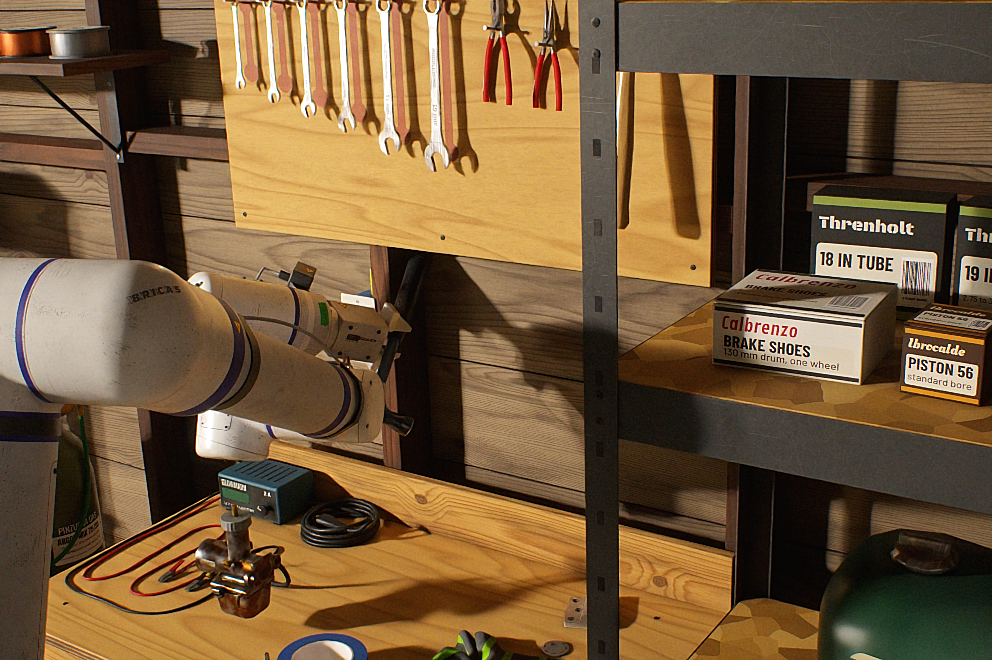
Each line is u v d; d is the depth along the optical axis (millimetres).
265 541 2008
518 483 2038
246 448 1658
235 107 2010
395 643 1701
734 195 1594
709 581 1743
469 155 1782
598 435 1243
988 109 1478
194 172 2260
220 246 2275
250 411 1347
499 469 2053
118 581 1896
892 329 1271
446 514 1986
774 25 1033
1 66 1988
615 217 1164
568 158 1693
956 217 1449
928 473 1066
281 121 1963
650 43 1099
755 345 1221
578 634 1706
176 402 1155
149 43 2234
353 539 1976
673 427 1195
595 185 1167
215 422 1658
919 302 1349
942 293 1342
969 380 1112
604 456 1246
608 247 1177
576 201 1705
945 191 1455
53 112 2435
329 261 2136
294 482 2066
